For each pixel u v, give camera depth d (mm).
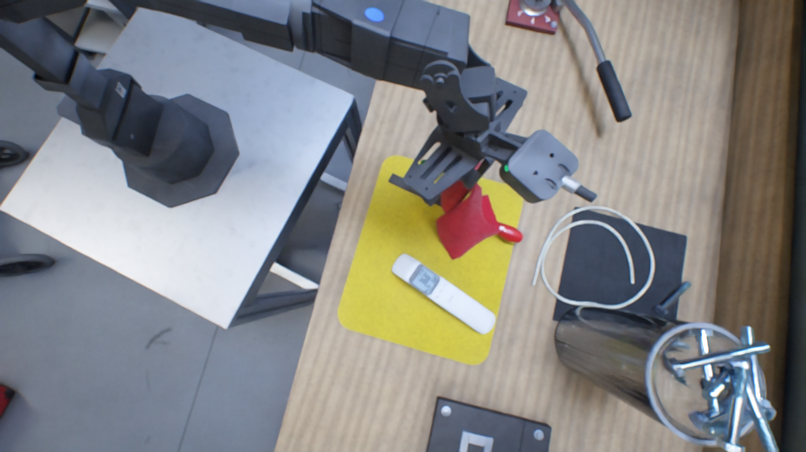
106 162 575
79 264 1440
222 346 1388
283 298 762
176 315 1408
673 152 581
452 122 264
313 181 599
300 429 508
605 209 561
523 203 566
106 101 398
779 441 424
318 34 215
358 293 537
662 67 608
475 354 523
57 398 1353
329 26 208
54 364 1374
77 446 1325
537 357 526
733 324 503
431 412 513
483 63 265
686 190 570
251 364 1377
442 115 257
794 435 418
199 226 557
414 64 219
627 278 545
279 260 1446
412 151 580
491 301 536
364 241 551
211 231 556
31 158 1517
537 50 612
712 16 625
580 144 583
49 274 1433
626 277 545
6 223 1468
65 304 1413
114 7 1167
